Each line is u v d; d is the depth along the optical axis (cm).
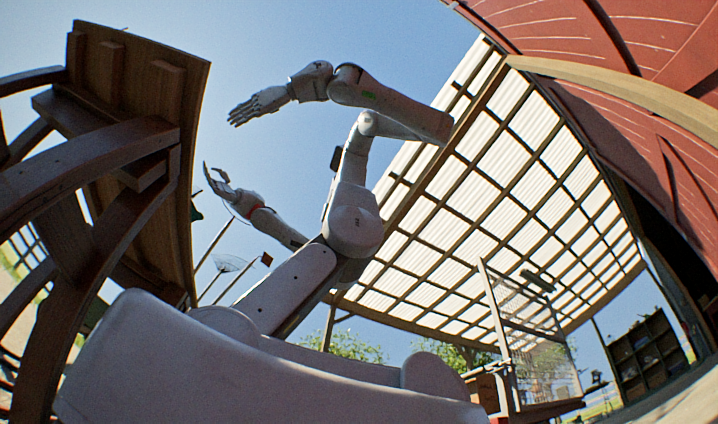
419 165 266.1
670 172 77.9
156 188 39.8
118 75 30.2
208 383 12.5
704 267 193.7
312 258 50.1
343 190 67.7
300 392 16.1
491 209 278.9
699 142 37.3
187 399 10.7
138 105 37.0
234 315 31.2
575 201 276.9
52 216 13.7
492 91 186.7
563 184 264.2
